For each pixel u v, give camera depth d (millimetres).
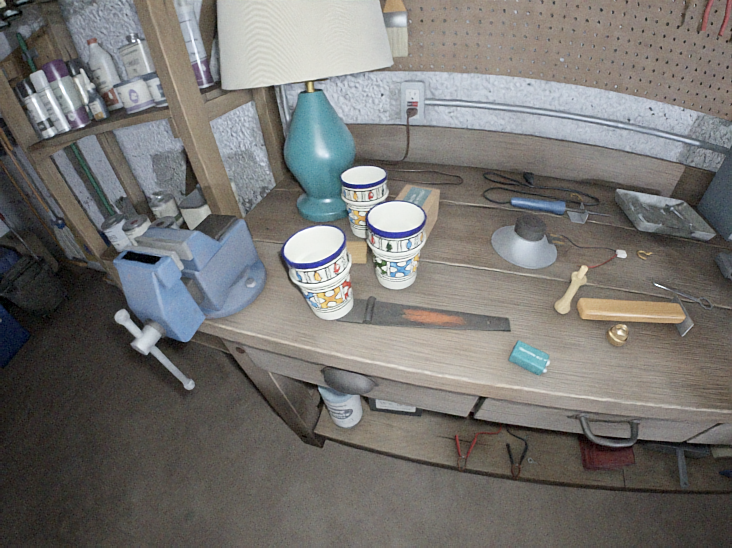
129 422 1188
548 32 484
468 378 347
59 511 864
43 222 1718
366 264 508
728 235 479
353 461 1062
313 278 356
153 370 1397
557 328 383
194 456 1086
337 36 334
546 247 476
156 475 1020
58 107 648
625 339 343
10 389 1295
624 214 573
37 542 754
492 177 711
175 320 350
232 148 955
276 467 1057
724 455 663
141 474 1019
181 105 491
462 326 399
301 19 311
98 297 1847
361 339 401
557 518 825
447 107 698
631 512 776
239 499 968
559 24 466
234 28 327
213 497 970
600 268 458
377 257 425
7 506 832
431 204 508
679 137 514
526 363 338
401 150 789
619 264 461
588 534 763
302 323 428
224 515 924
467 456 852
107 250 1088
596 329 373
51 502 885
